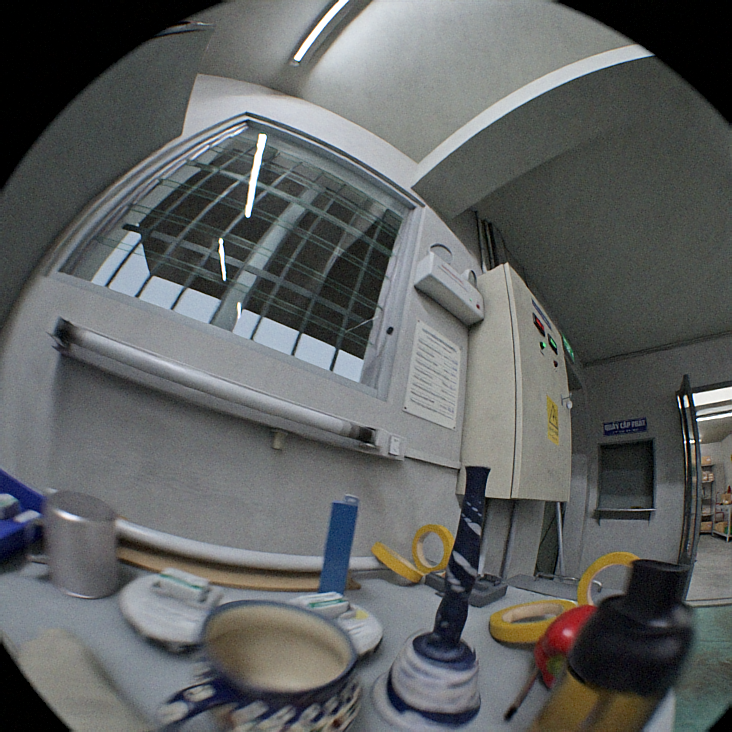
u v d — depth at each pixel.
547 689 0.096
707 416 2.151
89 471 0.197
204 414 0.340
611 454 2.010
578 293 1.493
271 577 0.282
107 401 0.232
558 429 0.760
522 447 0.551
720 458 2.733
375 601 0.295
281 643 0.121
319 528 0.433
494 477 0.581
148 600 0.101
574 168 0.634
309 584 0.295
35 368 0.121
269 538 0.374
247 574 0.266
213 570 0.237
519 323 0.661
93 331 0.192
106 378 0.231
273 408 0.343
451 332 0.754
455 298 0.691
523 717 0.071
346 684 0.075
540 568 1.624
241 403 0.321
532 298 0.819
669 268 0.831
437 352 0.693
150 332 0.285
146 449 0.272
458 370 0.741
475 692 0.099
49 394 0.148
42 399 0.136
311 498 0.434
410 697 0.093
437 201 0.837
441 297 0.699
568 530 1.831
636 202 0.599
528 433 0.582
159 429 0.290
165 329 0.303
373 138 0.731
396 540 0.531
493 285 0.761
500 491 0.554
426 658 0.113
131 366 0.224
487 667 0.147
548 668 0.106
